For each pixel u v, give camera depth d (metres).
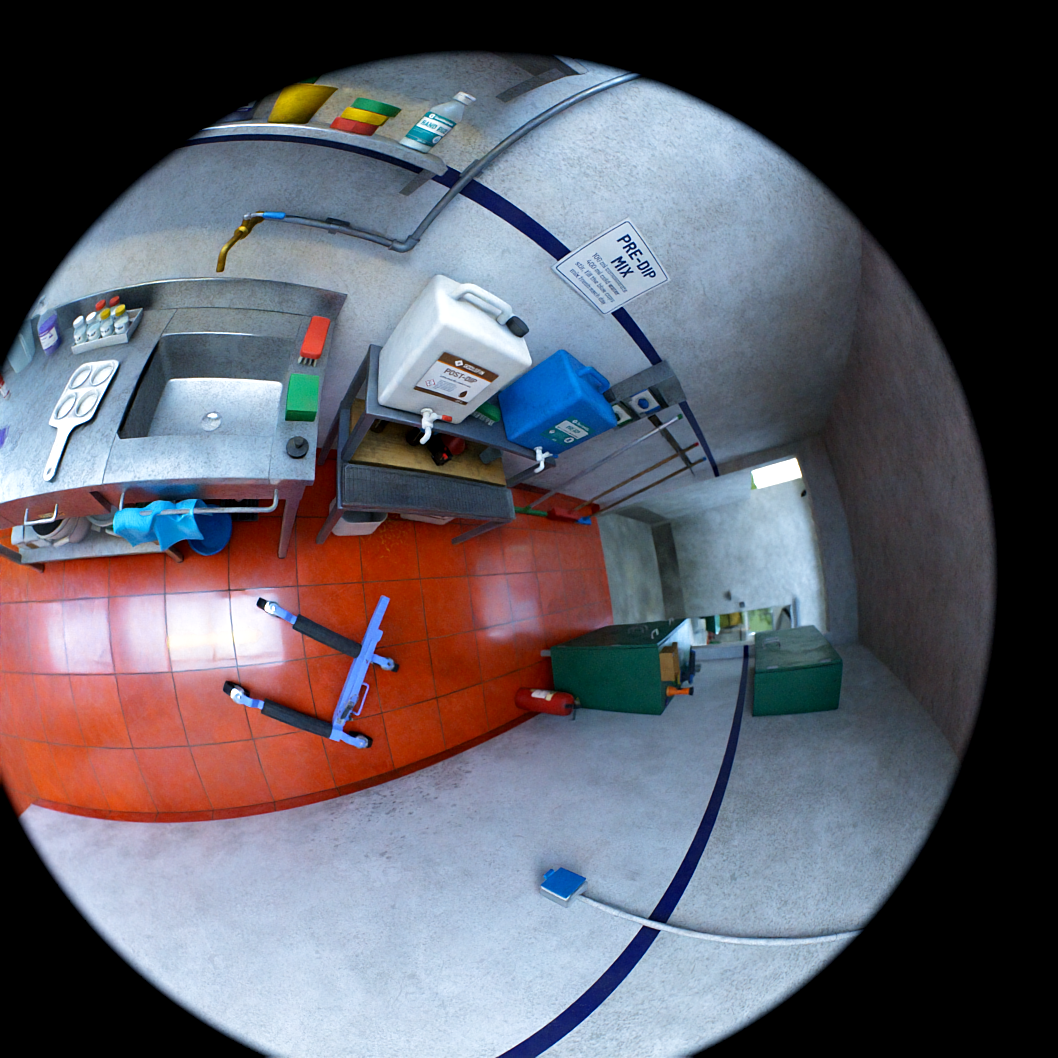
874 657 0.658
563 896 0.434
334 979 0.167
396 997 0.155
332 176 0.163
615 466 1.998
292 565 1.218
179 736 0.720
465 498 1.251
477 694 1.752
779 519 2.688
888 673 0.451
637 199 0.240
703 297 0.505
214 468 0.409
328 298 0.509
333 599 1.323
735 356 0.736
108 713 0.483
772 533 2.795
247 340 0.455
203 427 0.505
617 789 0.907
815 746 0.530
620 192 0.233
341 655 1.301
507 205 0.322
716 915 0.210
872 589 0.744
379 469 1.016
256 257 0.293
